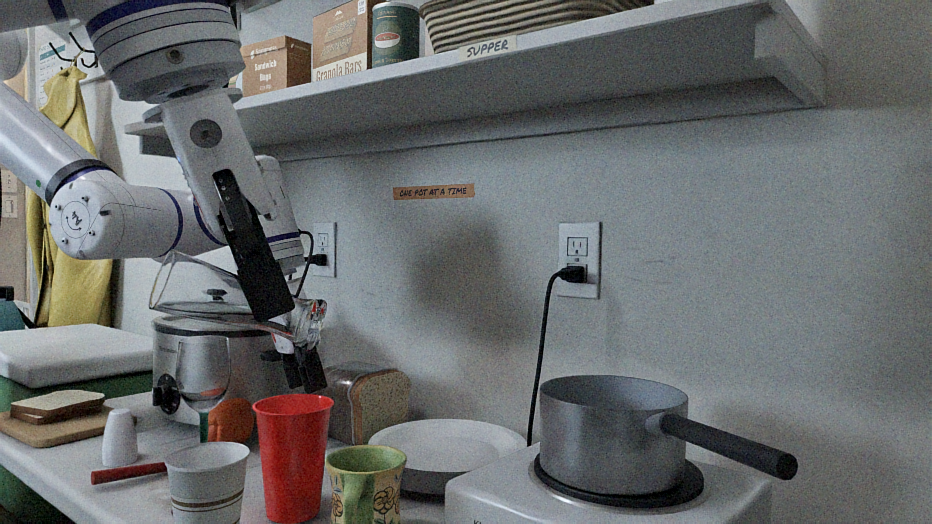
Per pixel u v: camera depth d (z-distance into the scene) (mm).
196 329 1047
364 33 938
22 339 1528
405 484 796
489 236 1047
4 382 1336
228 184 447
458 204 1087
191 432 1062
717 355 818
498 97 887
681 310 847
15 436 1012
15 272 3291
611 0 674
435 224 1122
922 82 676
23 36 1124
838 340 731
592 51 662
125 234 779
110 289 1962
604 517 601
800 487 760
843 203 725
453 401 1105
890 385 701
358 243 1252
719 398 818
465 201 1078
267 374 1076
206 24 439
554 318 971
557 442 650
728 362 810
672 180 850
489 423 990
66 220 768
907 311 689
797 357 759
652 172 868
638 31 596
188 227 883
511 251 1020
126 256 817
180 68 431
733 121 799
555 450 653
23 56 1127
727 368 811
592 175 925
